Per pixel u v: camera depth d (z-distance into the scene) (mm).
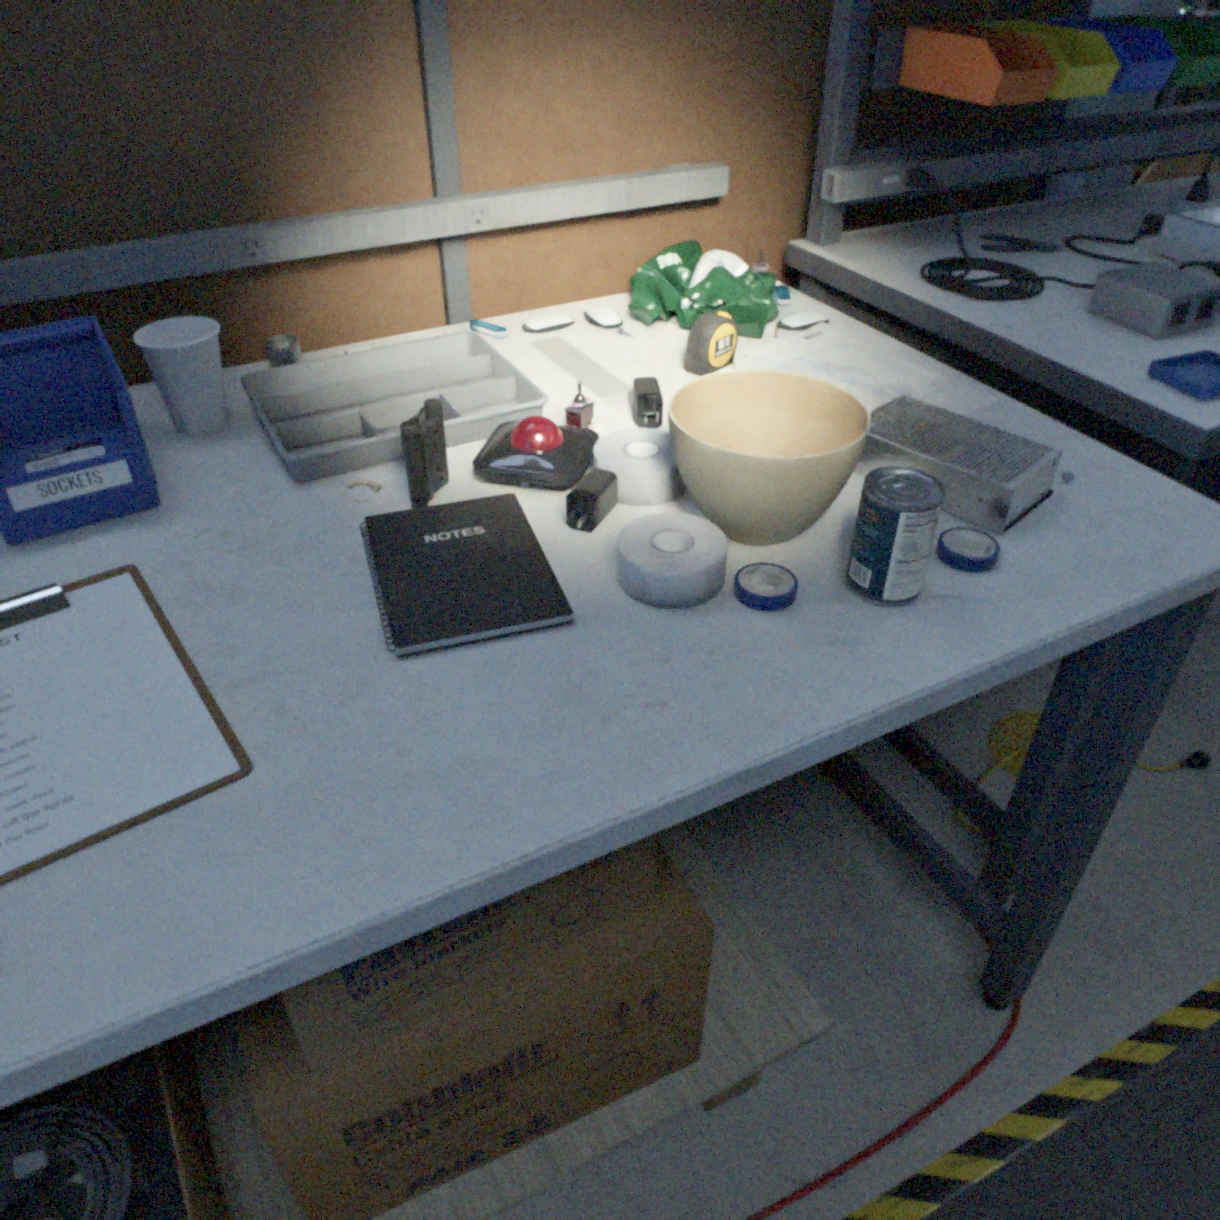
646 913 1077
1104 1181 1248
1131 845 1700
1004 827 1509
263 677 758
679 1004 1132
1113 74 1329
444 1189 1122
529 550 880
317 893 597
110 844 626
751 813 1761
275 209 1234
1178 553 898
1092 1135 1296
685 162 1471
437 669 766
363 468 1026
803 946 1541
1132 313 1235
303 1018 867
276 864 614
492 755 691
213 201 1194
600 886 1019
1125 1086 1350
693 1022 1175
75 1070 529
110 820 636
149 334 1061
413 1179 1084
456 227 1292
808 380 927
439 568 857
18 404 1049
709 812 1763
